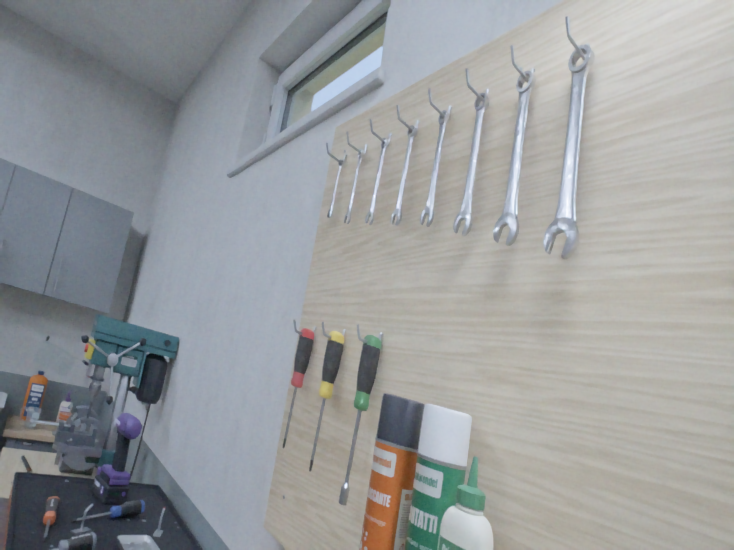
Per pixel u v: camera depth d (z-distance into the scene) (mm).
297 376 986
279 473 1016
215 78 2652
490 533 488
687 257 464
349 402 869
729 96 466
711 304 439
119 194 3367
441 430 572
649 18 554
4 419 2925
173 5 2566
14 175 2733
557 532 507
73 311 3170
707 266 448
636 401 473
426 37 995
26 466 2063
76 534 1183
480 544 478
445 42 935
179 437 1728
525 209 641
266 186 1576
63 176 3159
